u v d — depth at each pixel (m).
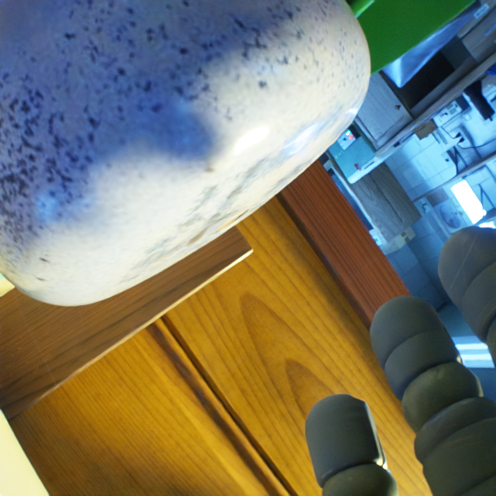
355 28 0.105
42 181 0.085
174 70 0.080
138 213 0.090
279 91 0.089
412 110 2.811
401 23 1.207
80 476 0.395
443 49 2.942
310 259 0.466
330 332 0.458
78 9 0.079
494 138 3.008
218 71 0.082
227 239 0.432
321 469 0.089
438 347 0.084
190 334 0.434
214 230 0.128
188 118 0.083
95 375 0.413
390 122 3.024
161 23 0.080
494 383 2.669
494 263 0.071
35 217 0.089
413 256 4.643
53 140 0.083
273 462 0.429
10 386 0.377
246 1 0.085
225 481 0.418
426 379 0.081
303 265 0.464
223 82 0.083
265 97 0.087
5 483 0.127
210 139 0.086
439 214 4.118
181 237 0.111
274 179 0.118
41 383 0.383
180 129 0.083
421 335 0.086
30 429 0.394
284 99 0.090
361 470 0.084
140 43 0.079
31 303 0.392
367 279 0.458
